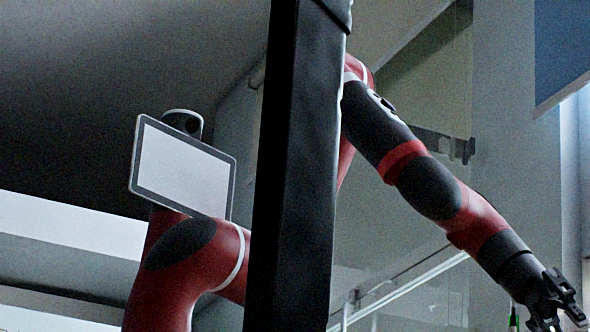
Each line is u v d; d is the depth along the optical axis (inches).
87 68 213.29
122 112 227.10
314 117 27.05
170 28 199.59
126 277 192.65
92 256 185.34
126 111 226.63
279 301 24.68
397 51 152.29
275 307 24.54
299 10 27.23
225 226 94.79
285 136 28.82
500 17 134.64
